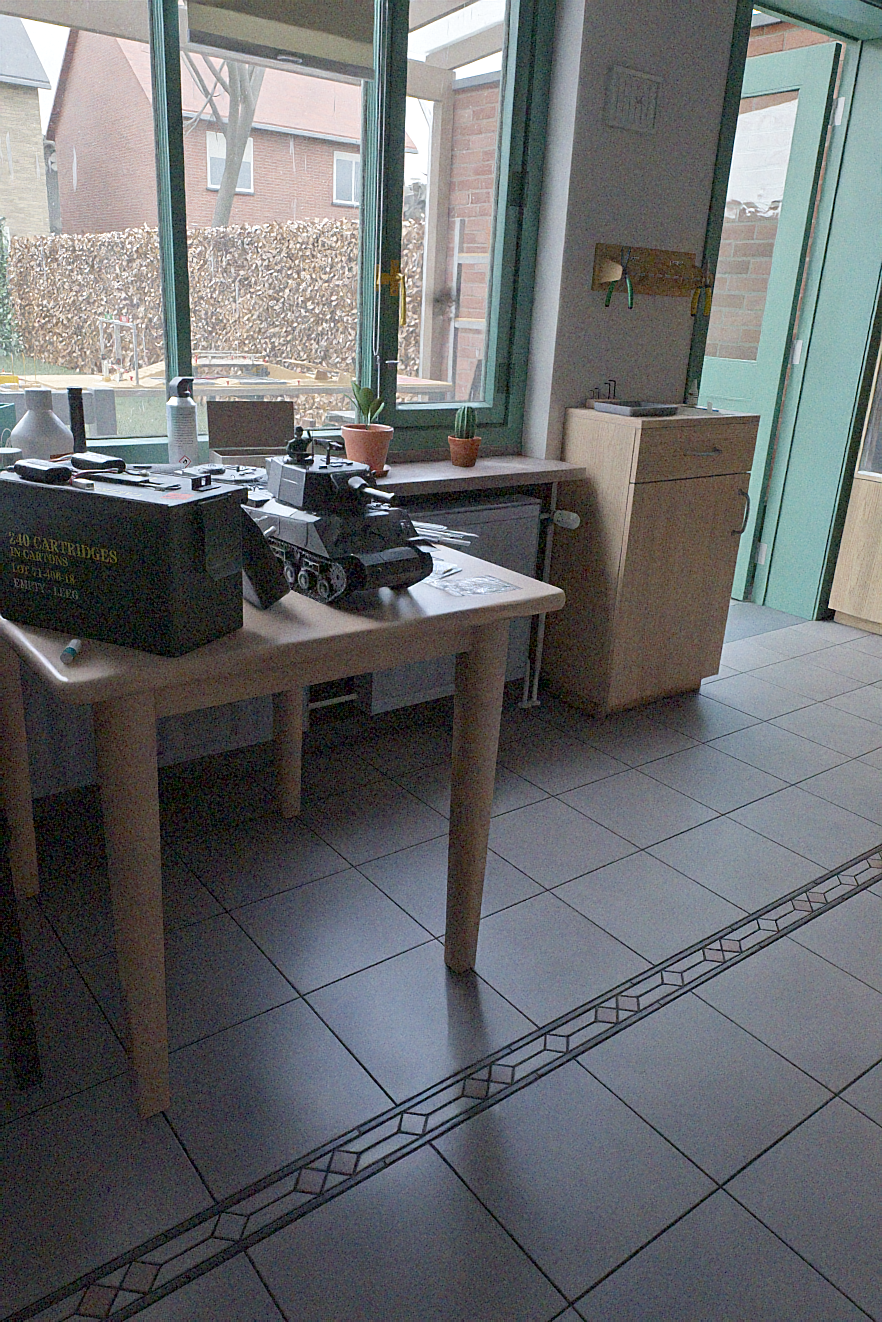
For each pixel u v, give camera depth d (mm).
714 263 2966
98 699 1105
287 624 1309
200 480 1193
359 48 2189
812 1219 1340
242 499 1233
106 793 1258
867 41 3423
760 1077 1585
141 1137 1411
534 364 2784
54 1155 1374
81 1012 1645
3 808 1867
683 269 2823
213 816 2276
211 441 2176
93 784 2248
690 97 2717
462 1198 1343
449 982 1766
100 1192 1322
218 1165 1373
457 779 1665
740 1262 1273
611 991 1768
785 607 4090
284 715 2177
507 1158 1409
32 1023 1452
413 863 2131
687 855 2221
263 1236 1274
